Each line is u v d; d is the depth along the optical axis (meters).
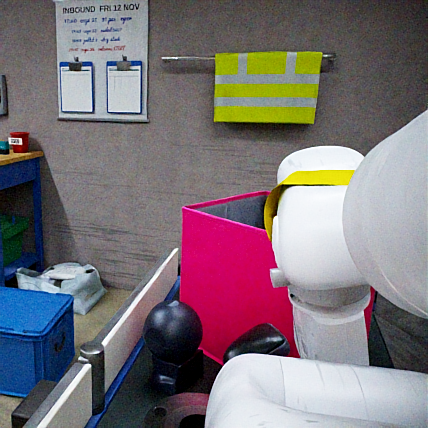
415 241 0.123
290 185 0.351
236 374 0.241
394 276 0.153
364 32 2.275
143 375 0.799
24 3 2.829
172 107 2.673
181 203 2.787
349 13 2.277
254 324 0.757
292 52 2.327
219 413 0.207
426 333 1.030
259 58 2.377
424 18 2.182
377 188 0.152
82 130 2.893
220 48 2.513
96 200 2.972
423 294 0.140
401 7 2.202
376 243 0.156
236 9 2.442
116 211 2.943
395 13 2.215
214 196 2.710
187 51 2.574
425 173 0.115
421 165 0.118
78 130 2.902
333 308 0.413
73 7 2.718
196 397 0.647
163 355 0.733
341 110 2.387
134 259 2.978
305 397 0.247
